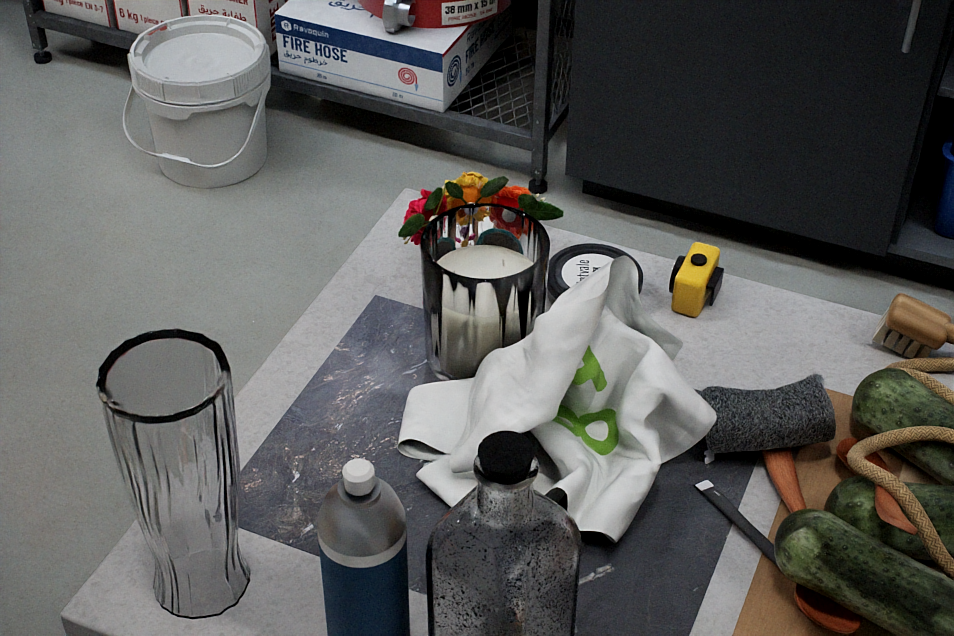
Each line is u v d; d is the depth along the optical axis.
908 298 1.156
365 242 1.282
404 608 0.897
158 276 2.498
